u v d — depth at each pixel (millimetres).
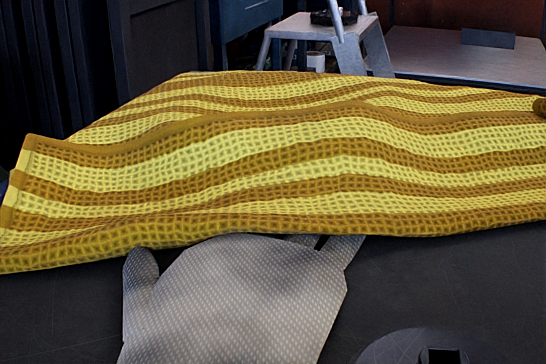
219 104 447
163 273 278
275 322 235
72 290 281
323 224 297
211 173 356
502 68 3246
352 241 302
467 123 404
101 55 1362
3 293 277
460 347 201
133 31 1353
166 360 213
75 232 306
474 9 4678
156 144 378
